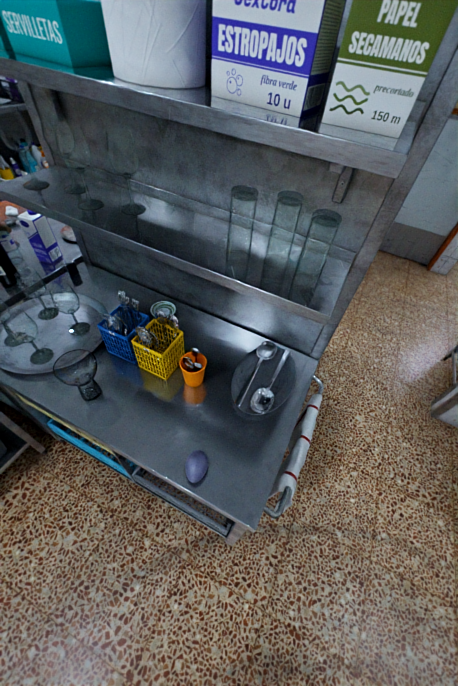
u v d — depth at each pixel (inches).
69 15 19.54
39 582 47.86
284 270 27.29
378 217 25.38
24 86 32.15
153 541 52.99
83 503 55.79
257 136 17.10
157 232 29.46
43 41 20.84
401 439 71.26
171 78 19.10
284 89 17.13
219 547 53.38
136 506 56.34
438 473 66.59
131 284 47.53
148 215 31.55
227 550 53.21
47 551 50.56
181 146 29.12
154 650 44.16
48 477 58.11
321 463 65.42
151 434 31.59
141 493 57.89
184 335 41.42
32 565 49.16
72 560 50.11
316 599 49.94
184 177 31.29
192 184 31.43
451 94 18.69
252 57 16.91
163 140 29.53
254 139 17.28
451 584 53.21
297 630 47.18
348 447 68.54
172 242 28.52
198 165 29.68
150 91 18.33
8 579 47.73
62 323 40.32
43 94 32.04
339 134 15.94
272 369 38.72
